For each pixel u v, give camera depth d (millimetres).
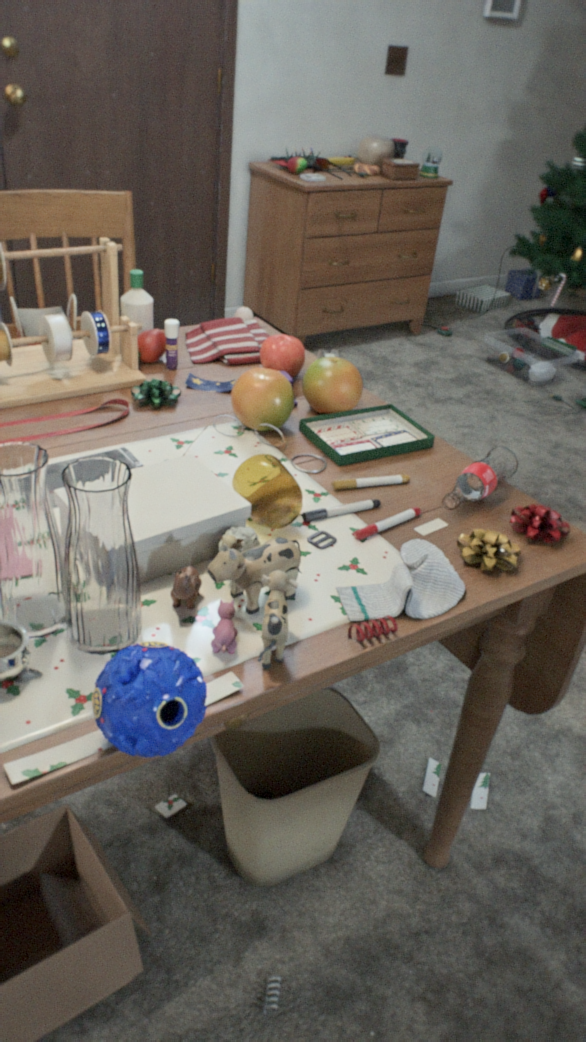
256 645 897
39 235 1868
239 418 1307
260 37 3232
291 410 1305
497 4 3748
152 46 3026
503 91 4039
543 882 1535
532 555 1098
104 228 1909
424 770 1731
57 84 2915
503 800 1685
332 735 1521
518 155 4312
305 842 1428
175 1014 1280
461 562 1069
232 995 1312
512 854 1579
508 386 3530
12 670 798
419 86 3756
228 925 1408
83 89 2971
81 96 2979
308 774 1581
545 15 3944
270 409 1274
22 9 2739
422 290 3803
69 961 1162
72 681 827
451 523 1146
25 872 1375
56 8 2793
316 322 3550
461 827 1620
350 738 1473
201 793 1629
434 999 1338
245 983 1329
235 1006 1298
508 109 4115
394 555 1067
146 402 1362
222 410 1375
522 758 1784
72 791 850
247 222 3623
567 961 1412
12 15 2732
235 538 965
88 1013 1269
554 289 4828
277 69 3338
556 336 4115
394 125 3789
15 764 730
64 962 1158
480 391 3454
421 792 1682
